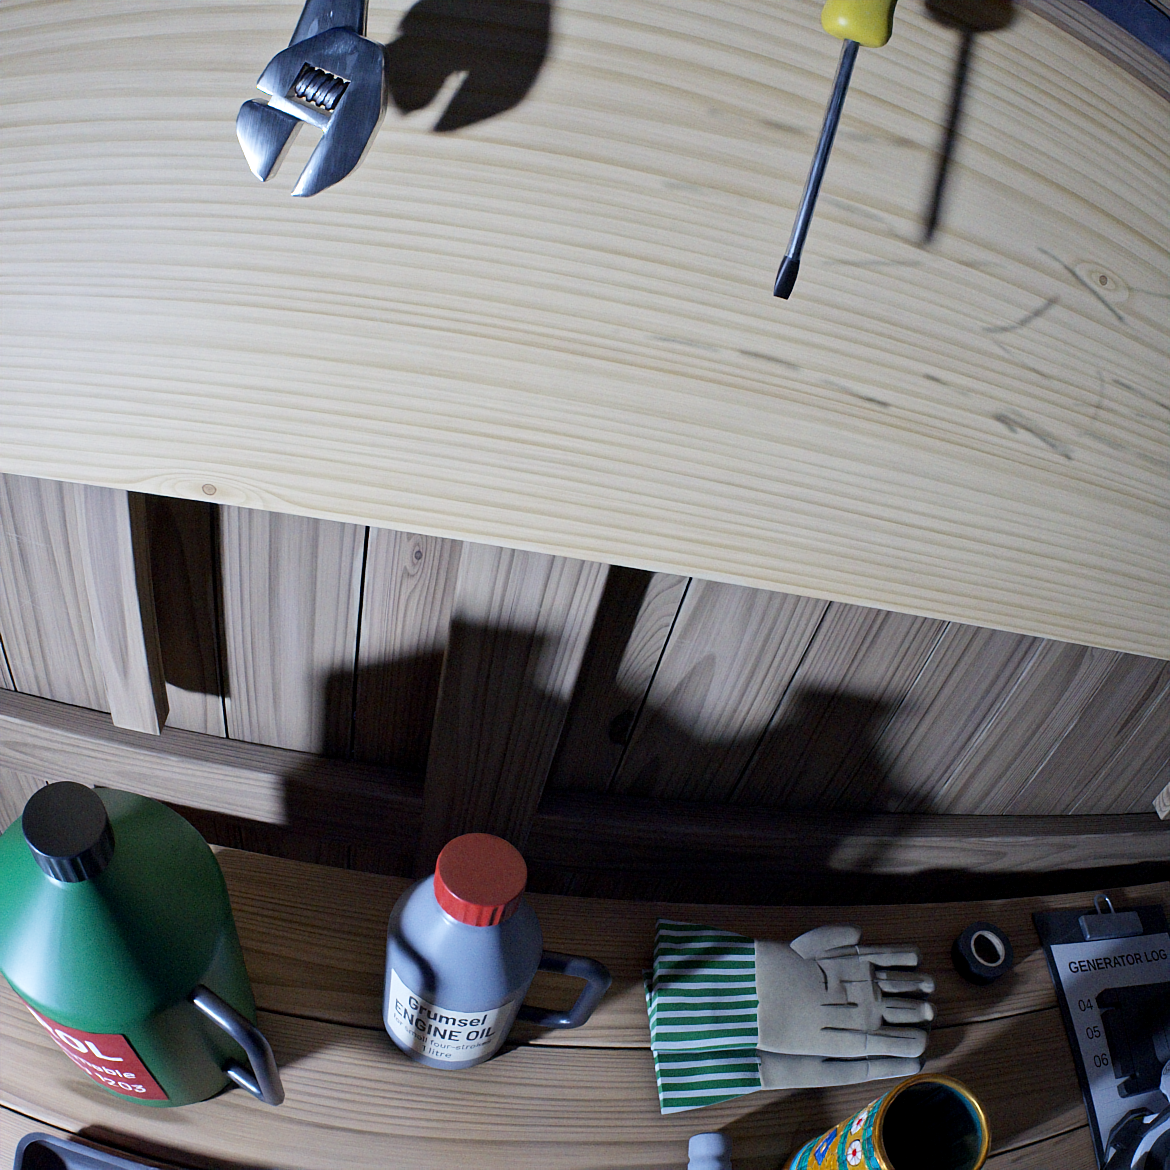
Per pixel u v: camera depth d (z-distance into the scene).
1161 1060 0.541
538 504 0.421
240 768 0.612
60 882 0.324
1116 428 0.400
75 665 0.583
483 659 0.544
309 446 0.394
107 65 0.263
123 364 0.357
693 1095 0.502
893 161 0.316
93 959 0.320
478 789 0.624
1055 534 0.445
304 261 0.337
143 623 0.482
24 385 0.356
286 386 0.373
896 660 0.611
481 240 0.337
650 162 0.319
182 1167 0.388
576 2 0.273
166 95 0.279
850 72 0.246
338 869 0.609
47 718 0.587
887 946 0.616
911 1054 0.534
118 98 0.275
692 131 0.310
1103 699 0.663
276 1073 0.374
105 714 0.611
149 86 0.274
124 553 0.446
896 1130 0.454
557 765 0.662
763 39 0.283
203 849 0.410
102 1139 0.372
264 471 0.400
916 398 0.390
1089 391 0.386
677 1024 0.530
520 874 0.415
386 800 0.633
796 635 0.591
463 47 0.283
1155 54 0.247
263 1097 0.404
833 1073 0.530
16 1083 0.375
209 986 0.366
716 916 0.652
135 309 0.340
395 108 0.298
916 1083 0.411
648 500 0.422
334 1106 0.452
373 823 0.652
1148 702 0.673
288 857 0.737
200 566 0.530
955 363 0.378
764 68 0.291
